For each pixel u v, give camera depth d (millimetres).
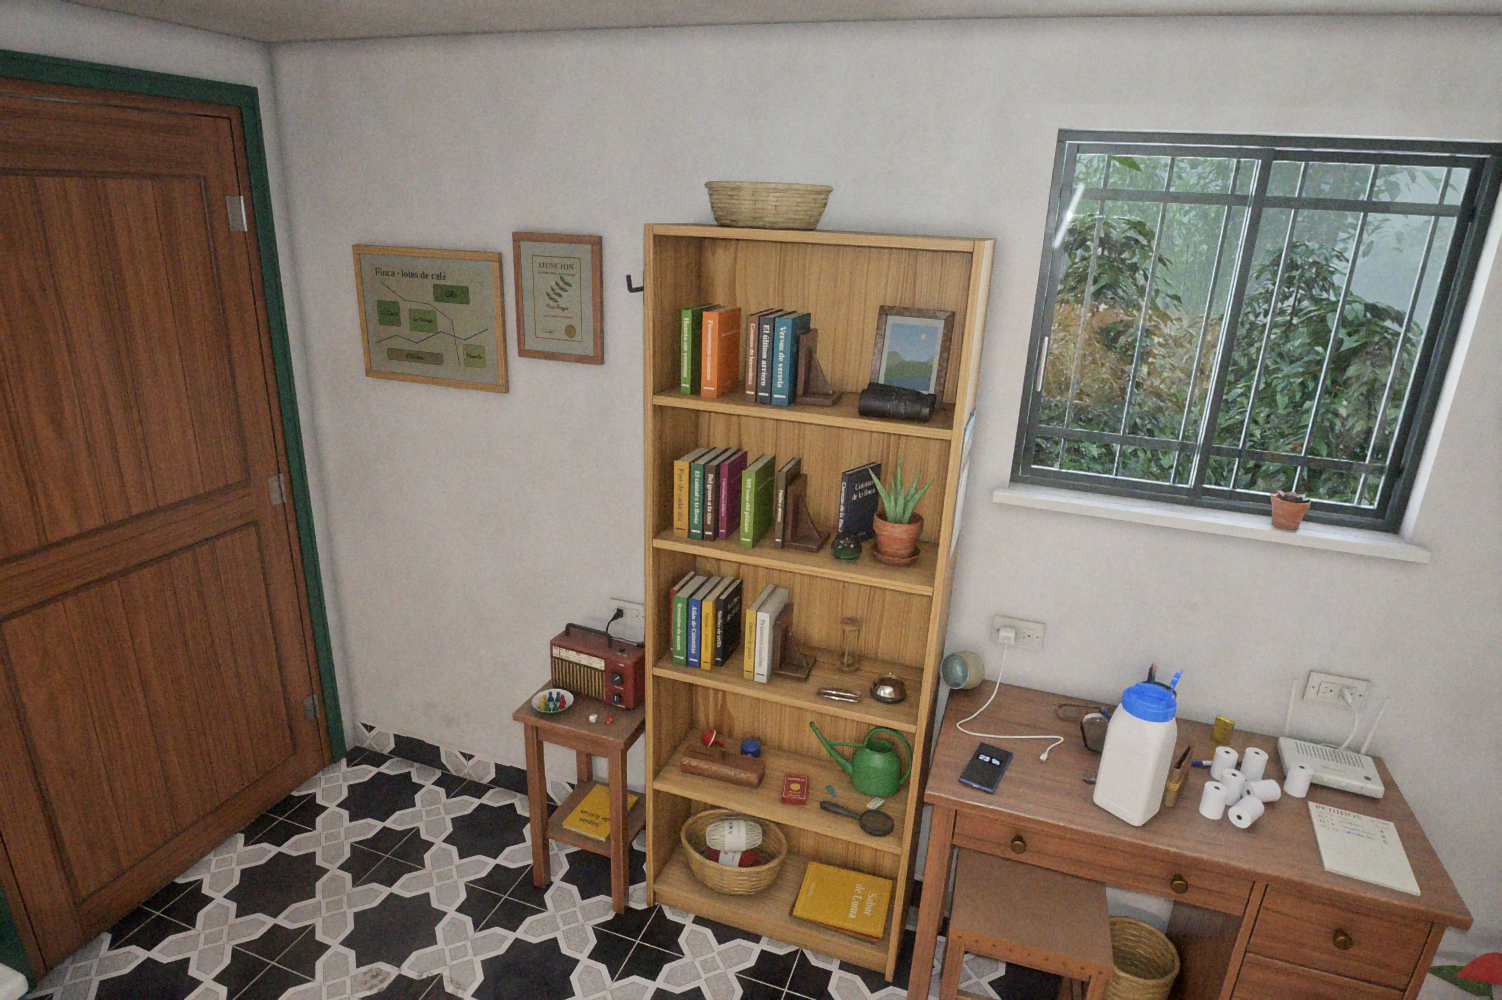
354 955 2119
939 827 1707
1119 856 1593
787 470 1885
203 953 2098
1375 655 1767
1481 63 1426
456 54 2059
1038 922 1771
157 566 2146
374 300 2341
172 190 2040
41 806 1948
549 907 2299
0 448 1766
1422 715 1770
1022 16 1627
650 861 2264
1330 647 1793
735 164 1914
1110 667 1969
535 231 2131
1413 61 1458
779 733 2321
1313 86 1518
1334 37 1486
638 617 2366
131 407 2024
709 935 2233
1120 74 1614
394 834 2536
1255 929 1545
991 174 1744
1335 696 1809
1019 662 2040
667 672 2059
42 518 1866
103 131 1870
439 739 2801
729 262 1974
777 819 2081
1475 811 1789
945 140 1754
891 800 2147
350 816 2600
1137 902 2125
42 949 1989
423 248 2239
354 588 2725
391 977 2063
